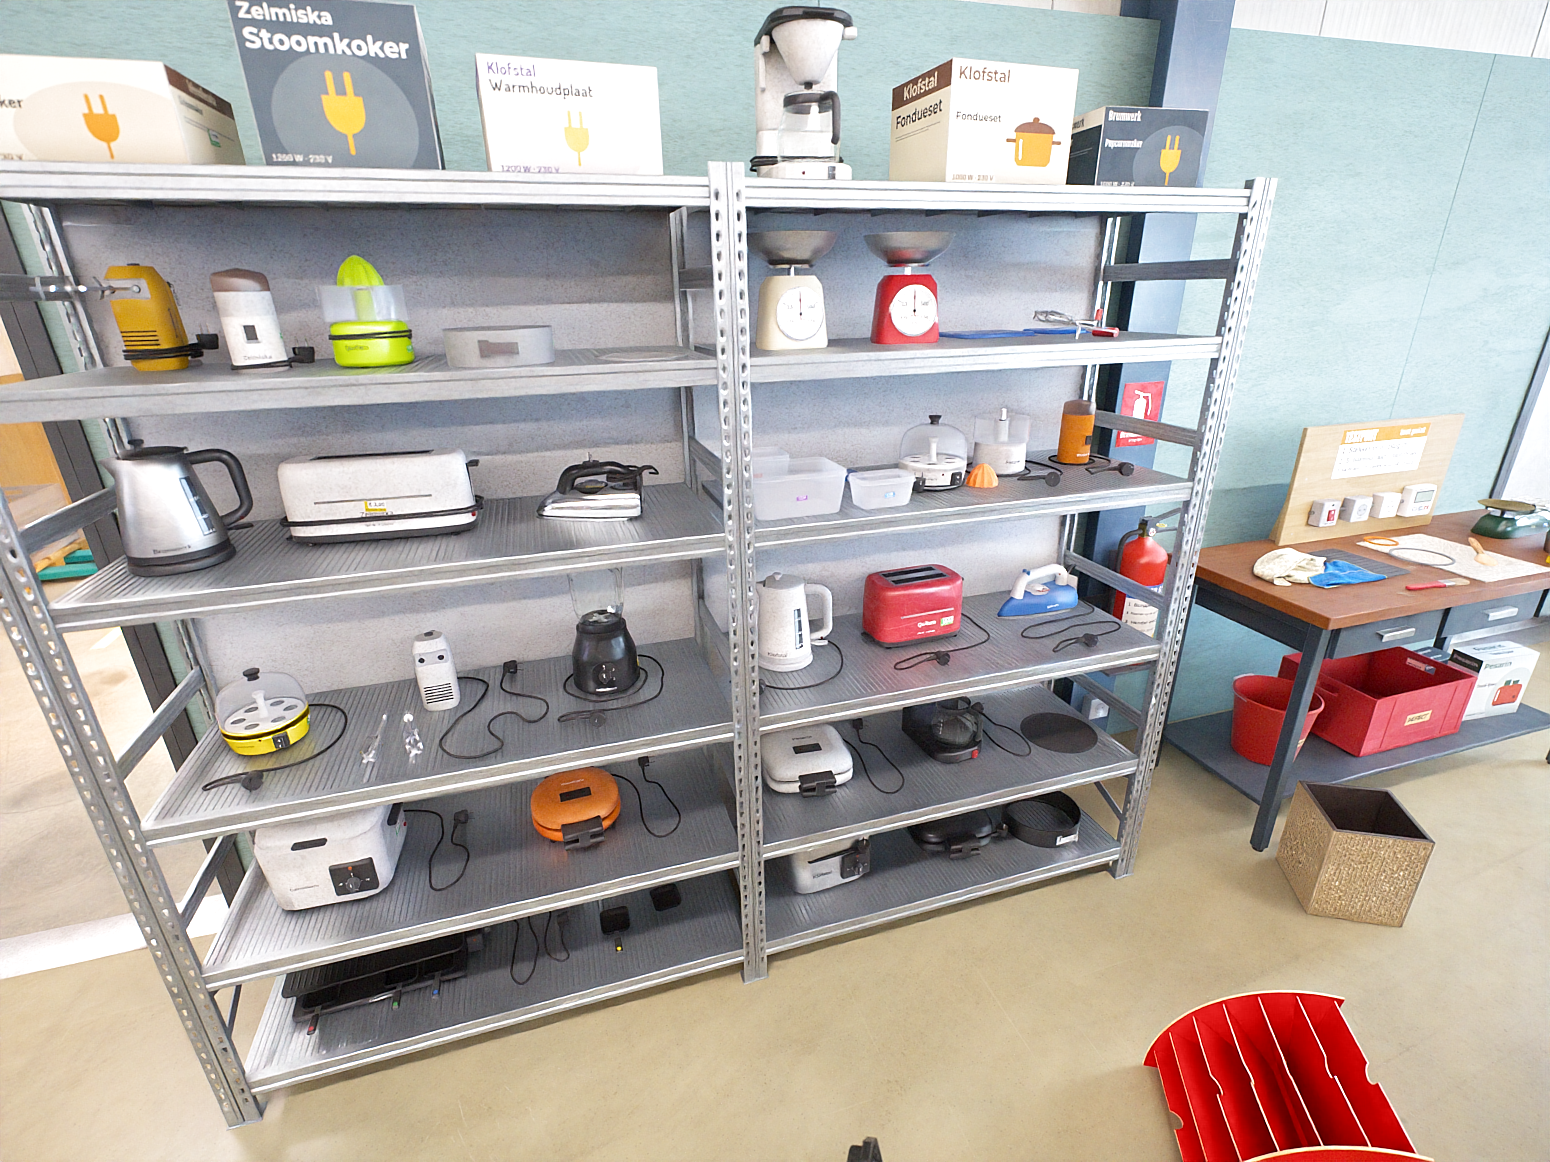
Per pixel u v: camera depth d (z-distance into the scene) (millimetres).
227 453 1441
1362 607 2144
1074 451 2085
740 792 1809
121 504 1343
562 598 2000
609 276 1755
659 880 1828
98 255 1467
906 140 1609
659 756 2260
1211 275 1791
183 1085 1796
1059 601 2257
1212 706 3255
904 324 1708
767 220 1816
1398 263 2692
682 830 1950
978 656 2012
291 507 1492
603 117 1304
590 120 1299
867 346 1679
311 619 1827
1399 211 2611
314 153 1191
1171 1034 1739
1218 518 2871
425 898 1743
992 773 2151
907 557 2282
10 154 1083
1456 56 2457
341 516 1509
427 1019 1816
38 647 1254
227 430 1635
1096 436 2565
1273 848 2479
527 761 1603
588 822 1874
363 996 1844
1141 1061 1808
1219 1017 1697
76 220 1439
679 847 1887
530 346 1380
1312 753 2669
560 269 1719
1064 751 2240
